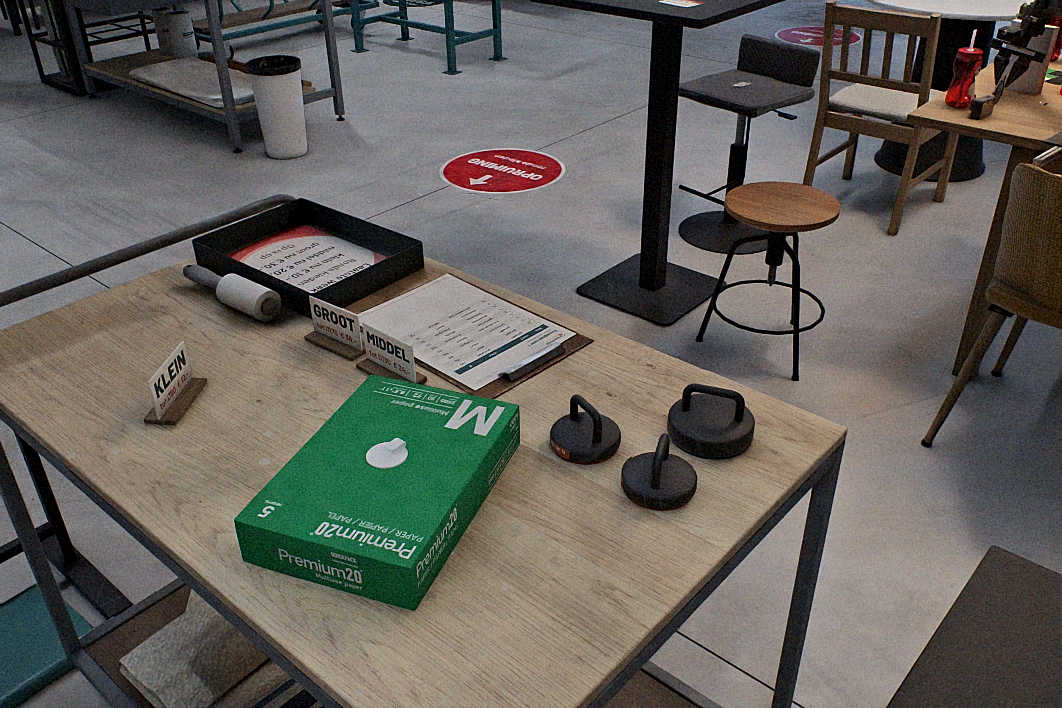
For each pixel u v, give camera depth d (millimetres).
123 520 1121
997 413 2658
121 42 6665
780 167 4342
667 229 3206
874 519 2290
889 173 4255
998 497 2352
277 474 1053
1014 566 1106
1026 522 2272
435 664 899
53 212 4025
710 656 1943
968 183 4137
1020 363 2879
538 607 958
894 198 4006
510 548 1032
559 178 4268
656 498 1070
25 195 4198
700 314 3173
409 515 991
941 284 3330
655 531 1052
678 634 1994
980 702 946
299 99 4452
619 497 1102
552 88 5505
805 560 1324
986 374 2830
